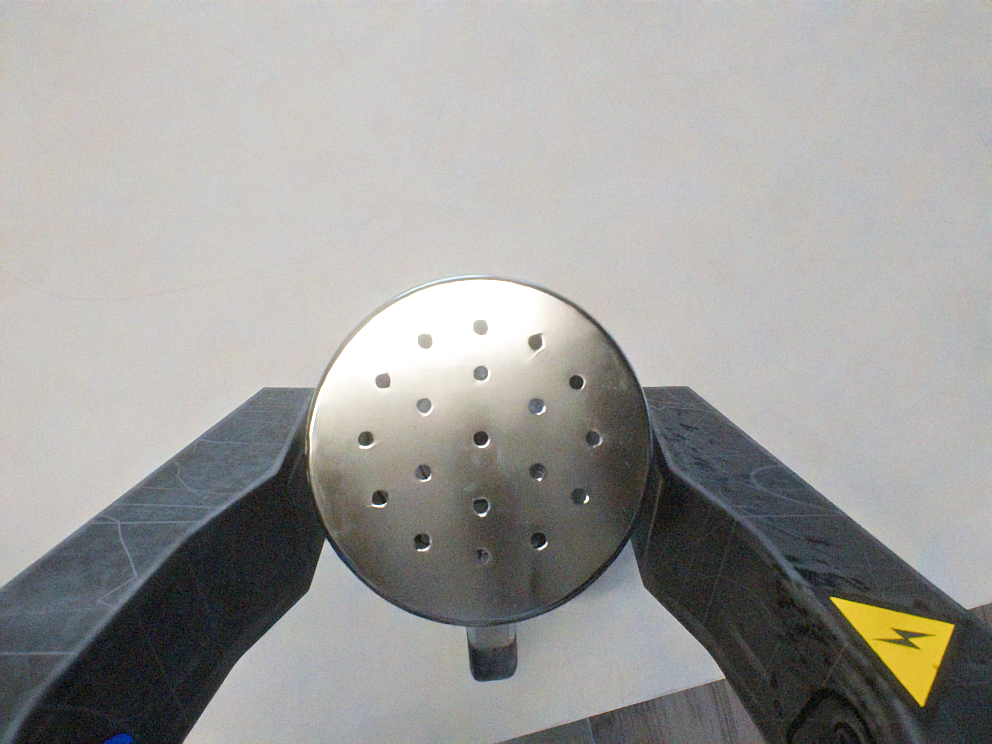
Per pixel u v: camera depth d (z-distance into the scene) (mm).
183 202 168
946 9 197
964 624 56
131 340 161
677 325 172
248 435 80
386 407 76
